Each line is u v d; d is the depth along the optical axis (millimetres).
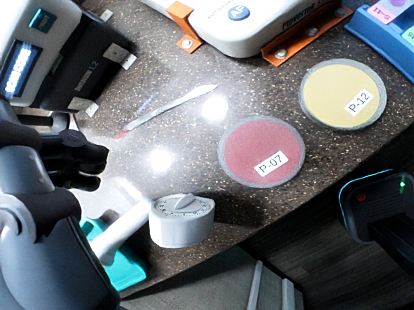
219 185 212
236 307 691
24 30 87
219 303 658
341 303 1195
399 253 524
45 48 116
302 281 1219
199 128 202
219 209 219
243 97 184
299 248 1161
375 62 144
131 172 237
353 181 825
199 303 599
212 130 199
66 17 104
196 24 131
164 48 188
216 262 883
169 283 597
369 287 1110
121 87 213
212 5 119
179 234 152
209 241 233
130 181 241
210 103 193
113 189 253
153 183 232
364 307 1159
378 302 1120
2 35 77
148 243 262
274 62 165
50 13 90
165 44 186
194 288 651
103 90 220
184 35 179
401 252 513
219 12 120
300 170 188
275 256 1214
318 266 1162
